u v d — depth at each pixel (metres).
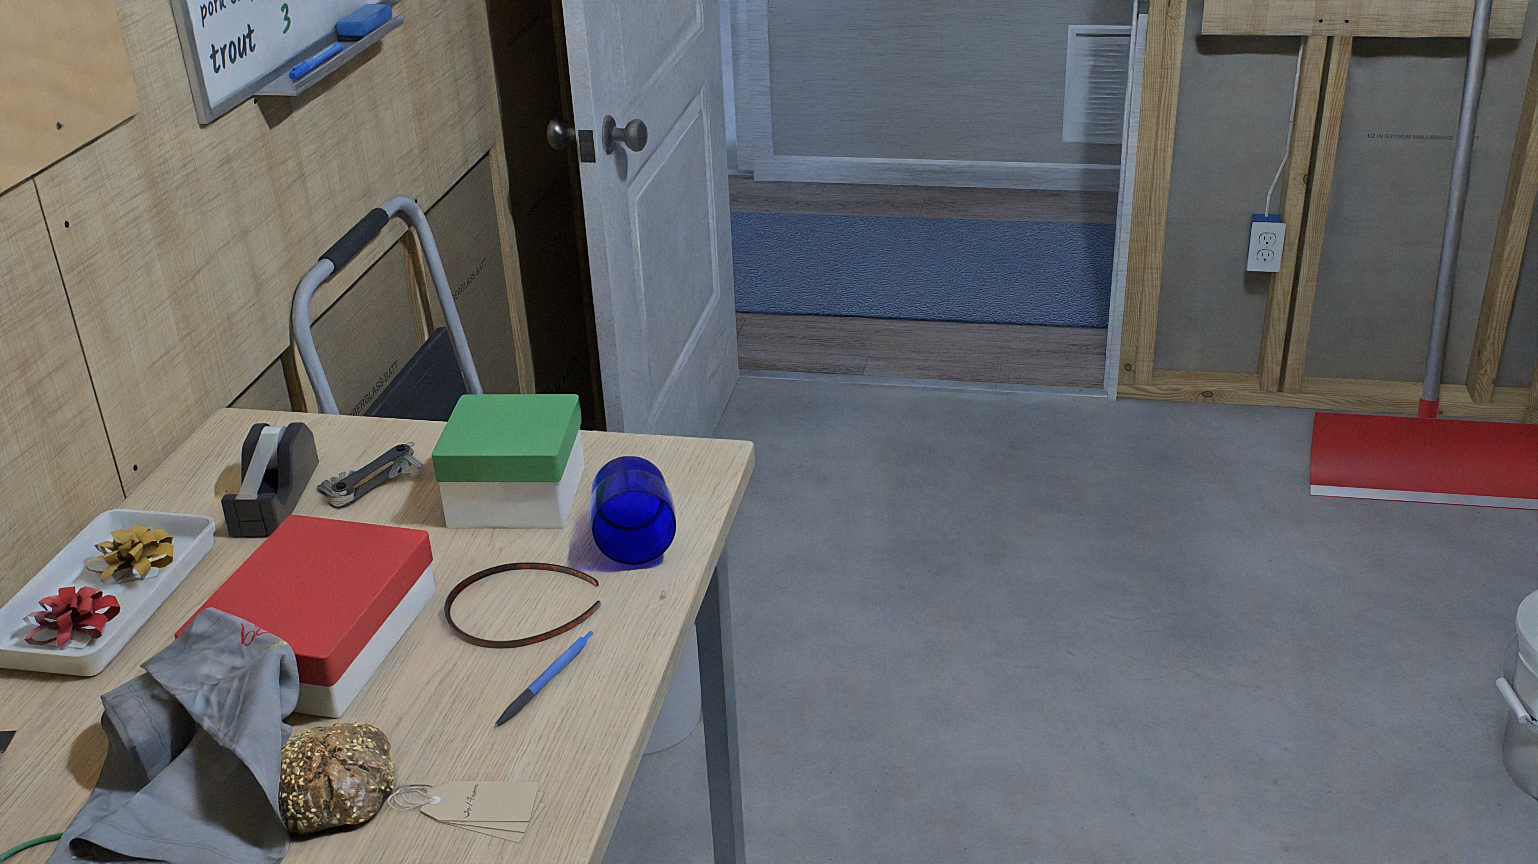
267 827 1.216
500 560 1.545
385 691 1.371
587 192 2.567
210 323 1.849
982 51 4.619
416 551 1.446
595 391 3.461
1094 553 3.054
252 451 1.636
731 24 4.767
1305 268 3.362
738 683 2.745
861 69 4.717
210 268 1.842
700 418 3.370
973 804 2.458
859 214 4.664
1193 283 3.521
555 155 3.101
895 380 3.716
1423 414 3.175
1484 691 2.647
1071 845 2.372
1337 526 3.103
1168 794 2.460
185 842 1.194
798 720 2.651
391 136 2.307
